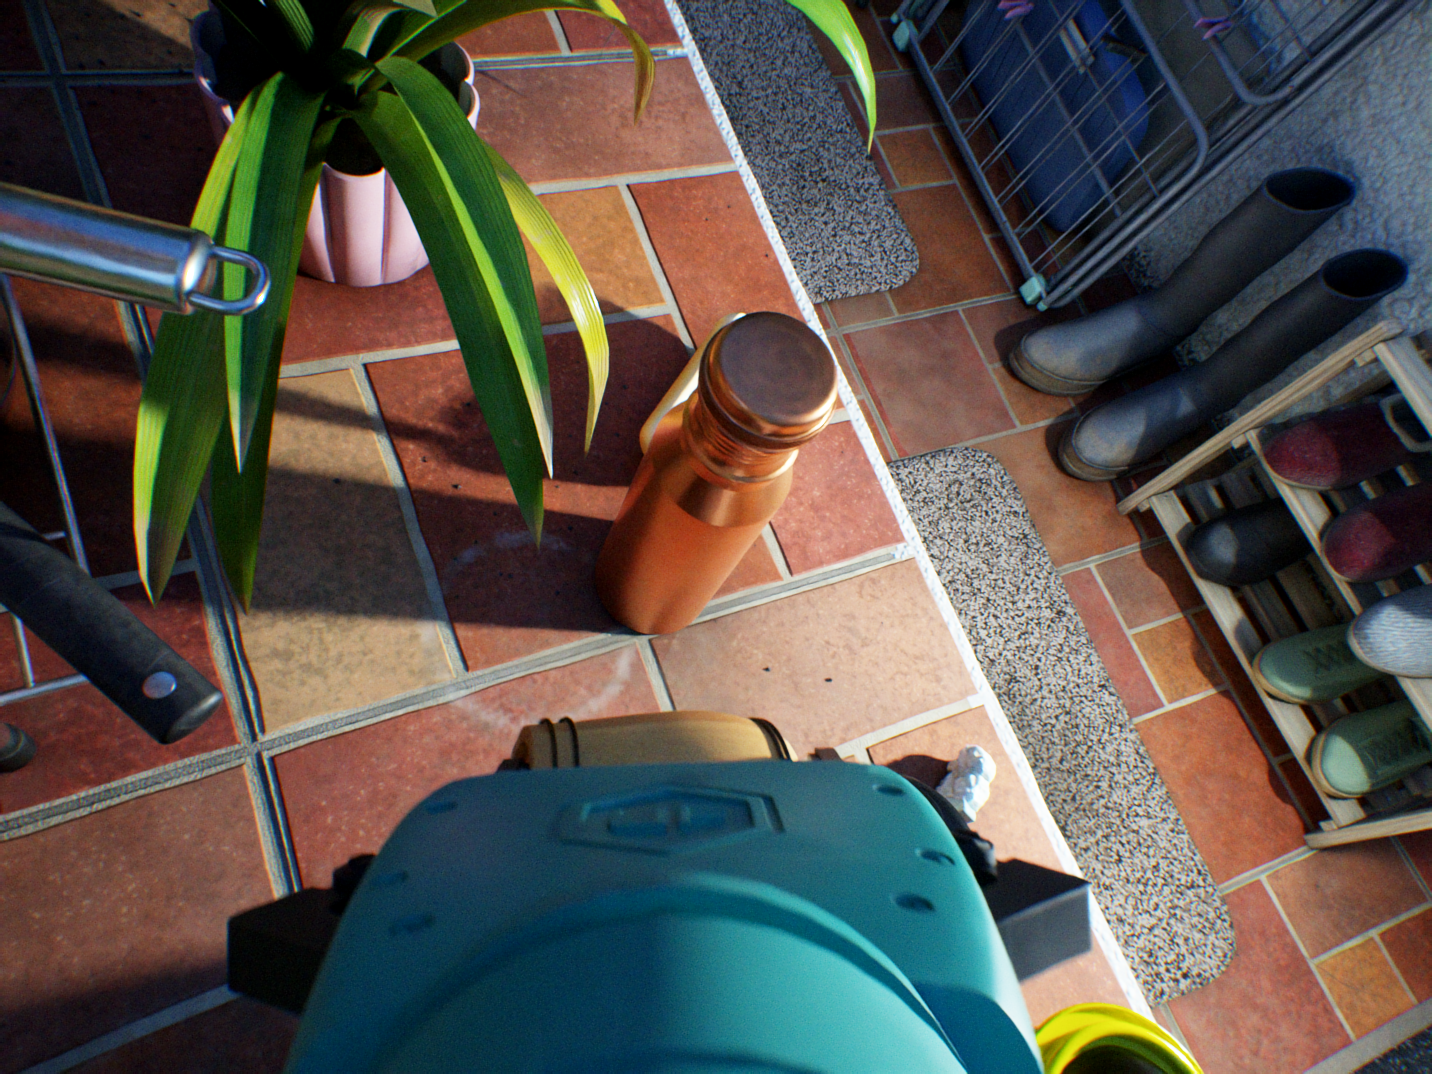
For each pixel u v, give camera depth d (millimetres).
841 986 106
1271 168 1600
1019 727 1446
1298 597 1583
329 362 699
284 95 528
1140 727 1508
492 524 685
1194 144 1697
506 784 209
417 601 652
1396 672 1308
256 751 598
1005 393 1679
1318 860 1503
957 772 692
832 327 1636
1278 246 1492
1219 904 1427
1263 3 1561
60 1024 531
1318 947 1451
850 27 657
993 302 1746
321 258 688
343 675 624
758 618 712
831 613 729
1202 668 1576
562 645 668
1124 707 1505
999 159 1876
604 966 102
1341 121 1502
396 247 686
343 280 713
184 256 300
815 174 1735
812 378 478
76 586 454
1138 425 1601
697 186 843
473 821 187
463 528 679
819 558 743
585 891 124
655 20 896
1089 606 1565
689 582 605
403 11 630
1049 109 1761
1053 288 1744
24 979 534
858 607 737
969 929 144
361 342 709
